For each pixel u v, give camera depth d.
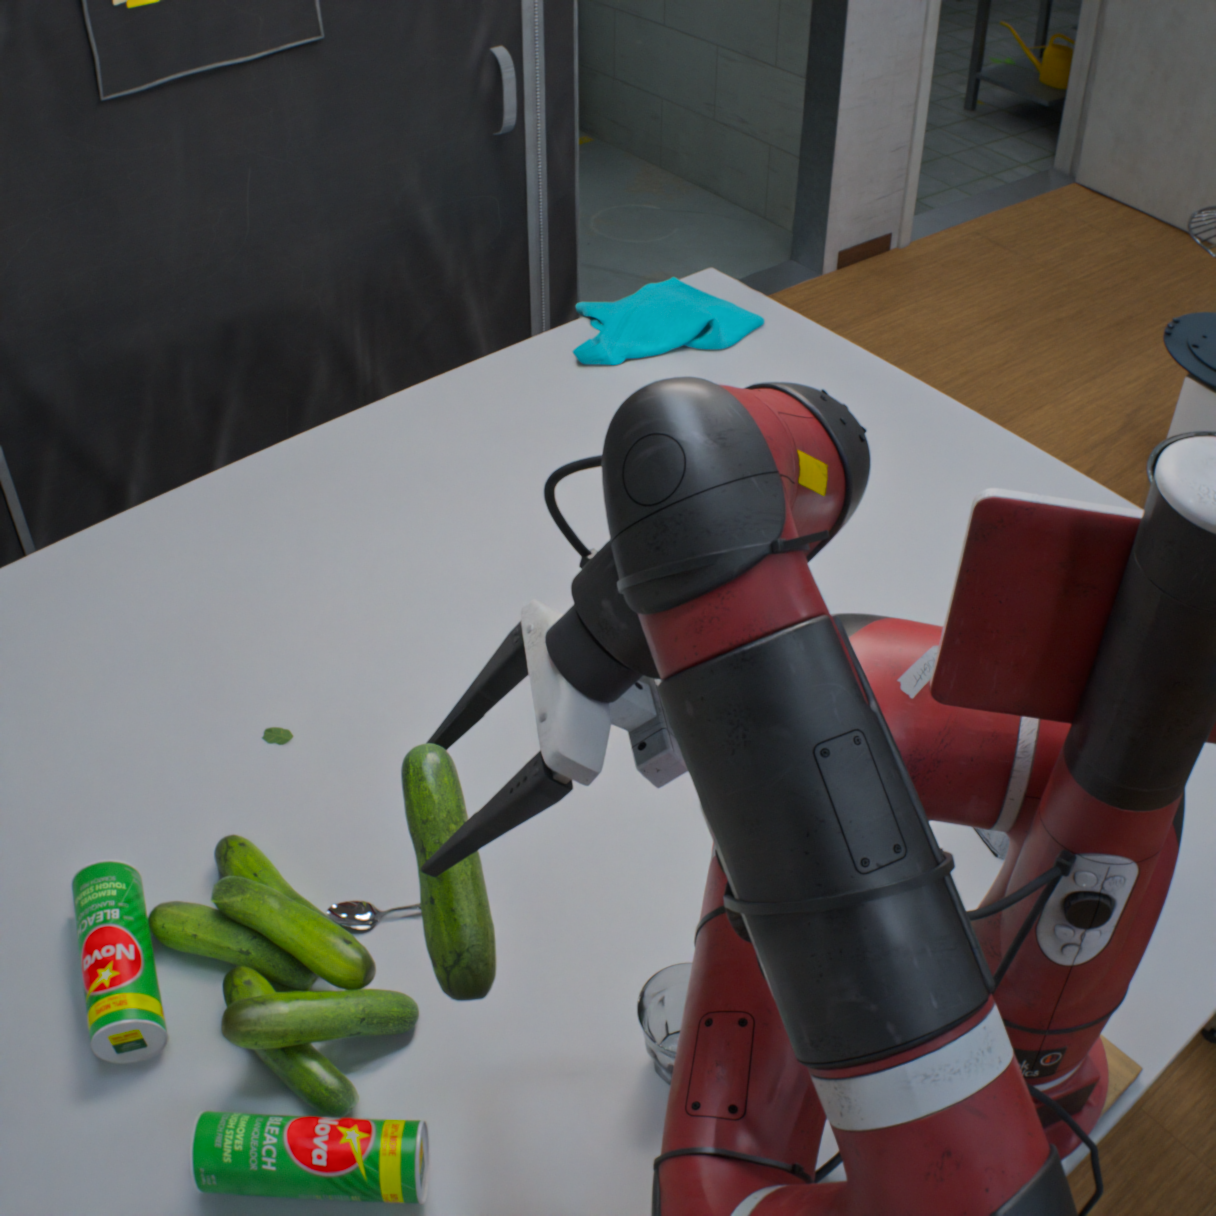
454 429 1.738
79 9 1.439
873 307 3.506
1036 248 3.822
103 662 1.403
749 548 0.542
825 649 0.538
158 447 1.882
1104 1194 1.658
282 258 1.839
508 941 1.142
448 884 0.799
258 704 1.358
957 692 0.776
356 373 2.046
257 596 1.486
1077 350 3.361
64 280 1.639
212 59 1.585
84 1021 1.065
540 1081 1.037
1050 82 4.528
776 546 0.541
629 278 3.614
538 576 1.513
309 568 1.524
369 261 1.941
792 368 1.857
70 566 1.527
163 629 1.444
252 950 1.086
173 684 1.379
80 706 1.352
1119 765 0.714
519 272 2.137
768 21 3.523
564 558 1.537
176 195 1.681
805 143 3.452
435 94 1.844
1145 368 3.303
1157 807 0.730
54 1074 1.023
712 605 0.544
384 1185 0.915
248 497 1.628
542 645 0.778
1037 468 1.681
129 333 1.748
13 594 1.488
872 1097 0.515
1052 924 0.808
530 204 2.061
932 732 0.822
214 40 1.571
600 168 4.206
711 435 0.561
